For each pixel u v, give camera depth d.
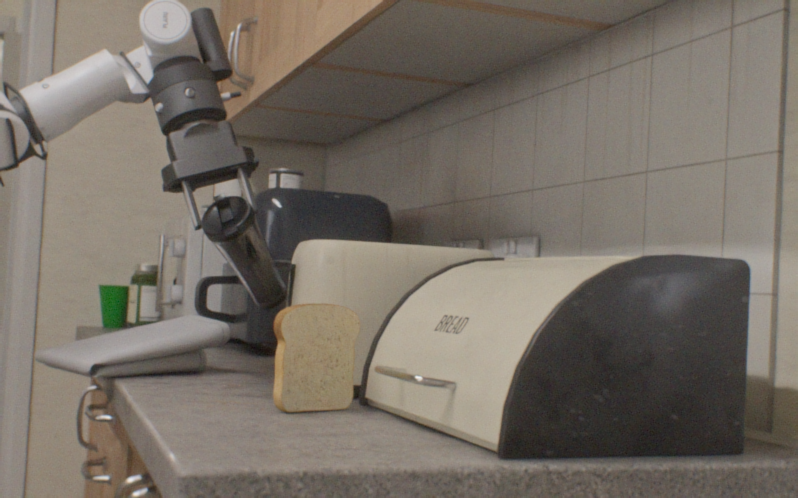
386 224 1.827
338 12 1.459
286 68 1.757
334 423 0.948
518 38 1.413
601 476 0.796
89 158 2.430
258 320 1.723
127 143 2.462
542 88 1.498
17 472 2.350
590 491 0.793
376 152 2.227
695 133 1.139
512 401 0.796
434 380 0.890
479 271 1.063
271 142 2.590
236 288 1.825
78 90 1.227
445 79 1.713
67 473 2.403
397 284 1.175
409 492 0.738
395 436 0.886
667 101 1.194
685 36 1.168
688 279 0.864
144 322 2.265
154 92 1.250
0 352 2.401
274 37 1.904
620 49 1.300
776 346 1.005
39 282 2.386
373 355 1.104
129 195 2.462
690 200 1.140
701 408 0.868
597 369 0.827
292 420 0.953
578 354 0.820
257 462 0.723
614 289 0.834
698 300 0.868
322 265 1.162
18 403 2.353
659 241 1.192
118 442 1.621
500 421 0.809
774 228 1.007
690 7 1.162
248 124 2.327
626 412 0.838
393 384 1.029
